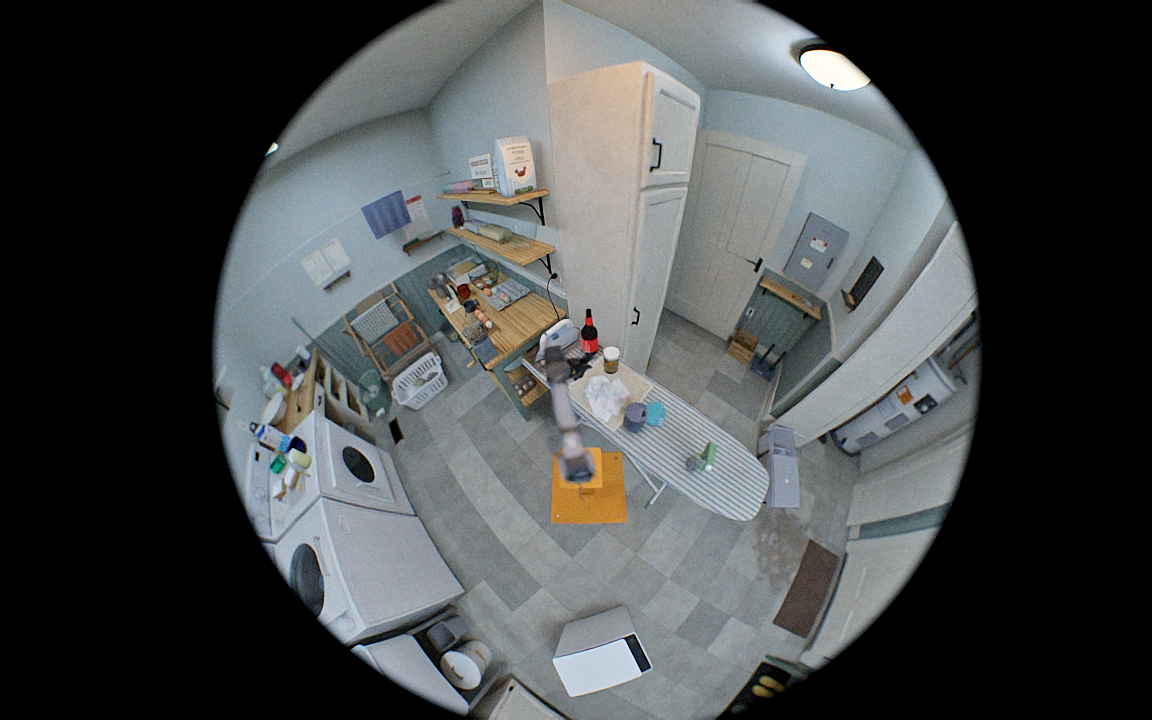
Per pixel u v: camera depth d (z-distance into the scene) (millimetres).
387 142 933
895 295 573
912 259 423
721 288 2102
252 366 629
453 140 1039
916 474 567
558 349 695
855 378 884
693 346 2372
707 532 1229
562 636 691
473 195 974
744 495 710
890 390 921
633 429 888
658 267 1050
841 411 1078
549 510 1378
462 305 1452
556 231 1010
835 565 792
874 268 758
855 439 1294
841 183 843
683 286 2412
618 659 493
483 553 1128
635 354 1485
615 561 1147
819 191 1011
